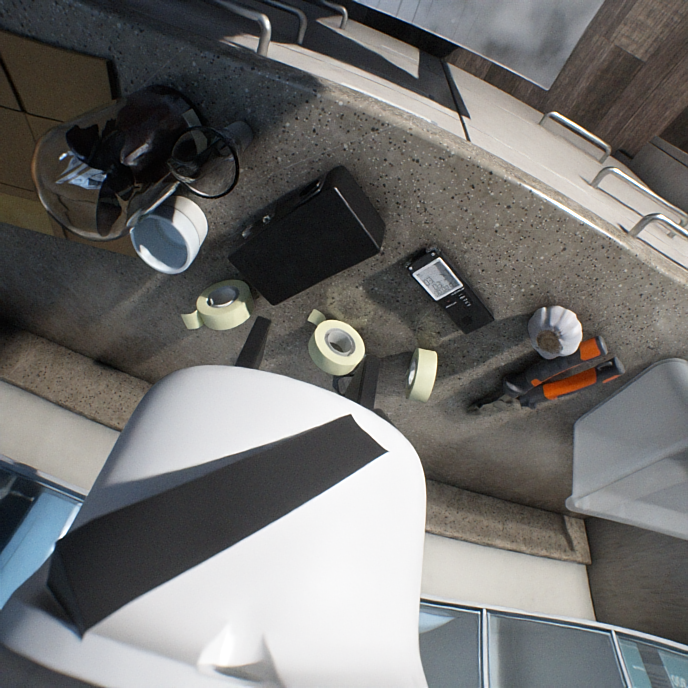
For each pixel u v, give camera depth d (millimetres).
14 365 497
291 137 268
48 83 250
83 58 234
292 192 302
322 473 62
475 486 629
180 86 248
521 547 600
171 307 431
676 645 395
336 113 250
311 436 66
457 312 348
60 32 230
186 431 65
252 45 324
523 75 335
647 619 502
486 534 597
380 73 413
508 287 330
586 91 862
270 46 342
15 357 505
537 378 374
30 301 479
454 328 378
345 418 74
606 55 798
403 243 319
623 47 782
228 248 355
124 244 363
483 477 600
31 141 289
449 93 490
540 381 376
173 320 448
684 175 703
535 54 319
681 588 478
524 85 888
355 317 391
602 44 785
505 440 509
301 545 56
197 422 66
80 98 256
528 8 295
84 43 233
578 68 830
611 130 913
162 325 459
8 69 251
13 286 461
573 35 302
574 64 825
